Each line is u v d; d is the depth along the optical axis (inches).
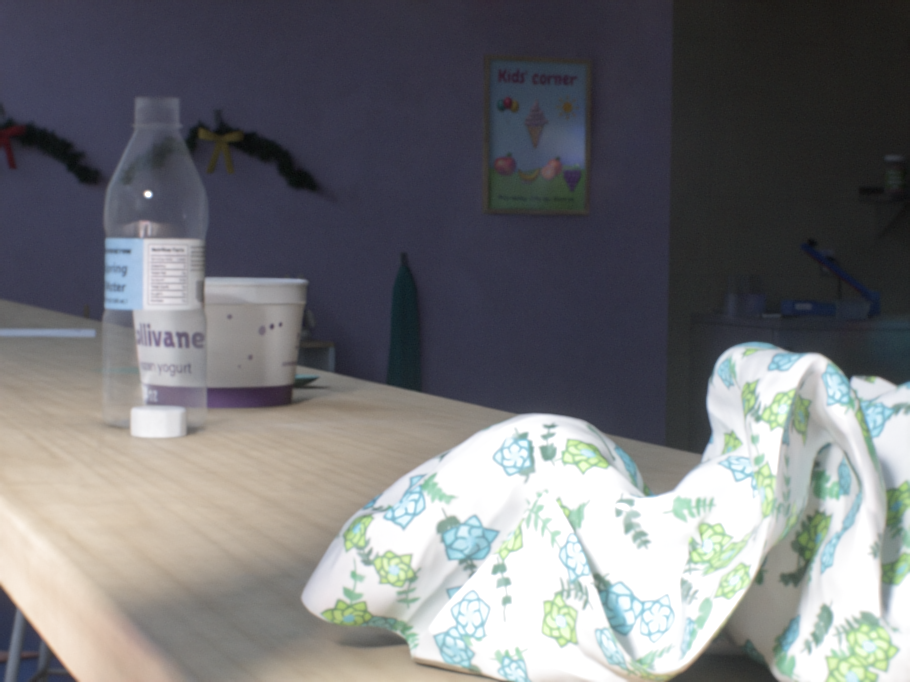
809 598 19.61
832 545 19.25
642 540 19.64
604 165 323.47
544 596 19.66
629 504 19.61
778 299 335.77
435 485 20.81
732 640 20.85
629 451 44.23
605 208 323.96
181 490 36.08
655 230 327.23
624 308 326.12
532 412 321.64
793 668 19.54
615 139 323.88
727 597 18.46
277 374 54.90
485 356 318.33
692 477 19.81
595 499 19.82
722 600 18.49
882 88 340.47
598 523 19.77
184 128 299.71
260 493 35.84
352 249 309.81
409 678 20.62
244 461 41.08
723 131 330.47
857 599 18.70
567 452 20.30
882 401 21.44
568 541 19.41
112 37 295.18
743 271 333.20
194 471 39.13
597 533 19.79
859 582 18.70
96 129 295.19
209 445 44.23
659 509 19.53
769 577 20.41
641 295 327.03
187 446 43.93
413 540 20.83
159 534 30.56
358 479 38.23
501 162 316.81
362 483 37.60
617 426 326.91
